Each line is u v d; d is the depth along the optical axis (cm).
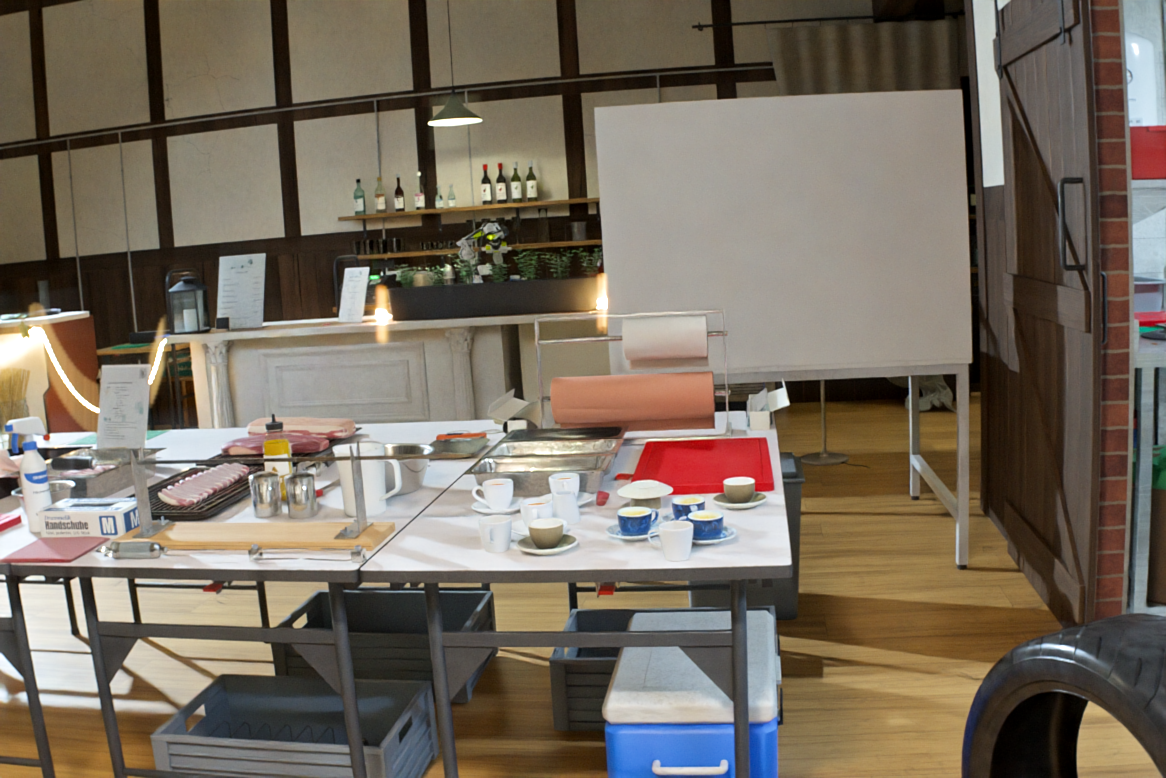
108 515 233.4
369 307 779.7
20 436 333.2
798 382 793.0
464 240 736.5
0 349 591.1
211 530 230.6
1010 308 389.0
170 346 741.8
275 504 248.6
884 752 267.3
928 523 467.0
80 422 626.1
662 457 279.0
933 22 715.0
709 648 209.9
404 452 278.1
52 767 238.6
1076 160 300.0
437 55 795.6
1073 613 314.5
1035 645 172.3
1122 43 292.3
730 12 760.0
